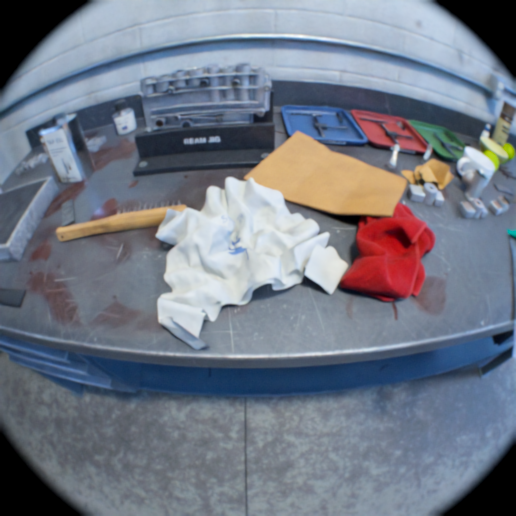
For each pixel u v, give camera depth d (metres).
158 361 0.345
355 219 0.466
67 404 0.981
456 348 0.950
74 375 0.600
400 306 0.359
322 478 0.845
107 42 0.554
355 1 0.490
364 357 0.344
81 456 0.825
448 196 0.525
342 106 0.779
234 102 0.517
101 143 0.687
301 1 0.511
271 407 1.056
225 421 1.015
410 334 0.332
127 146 0.660
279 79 0.714
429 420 0.951
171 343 0.330
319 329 0.343
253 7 0.531
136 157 0.615
